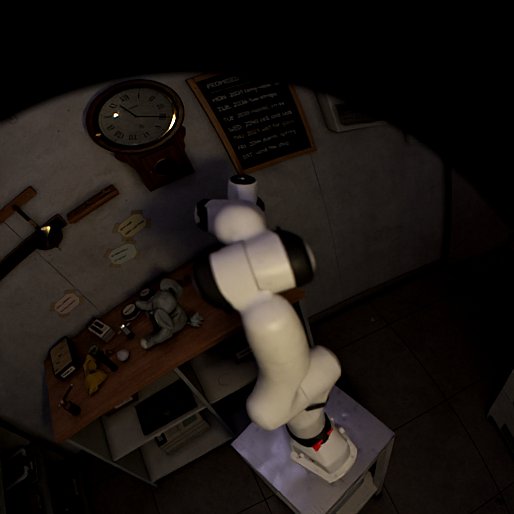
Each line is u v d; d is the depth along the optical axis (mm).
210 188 1154
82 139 791
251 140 952
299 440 1007
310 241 1533
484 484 1489
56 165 854
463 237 1530
